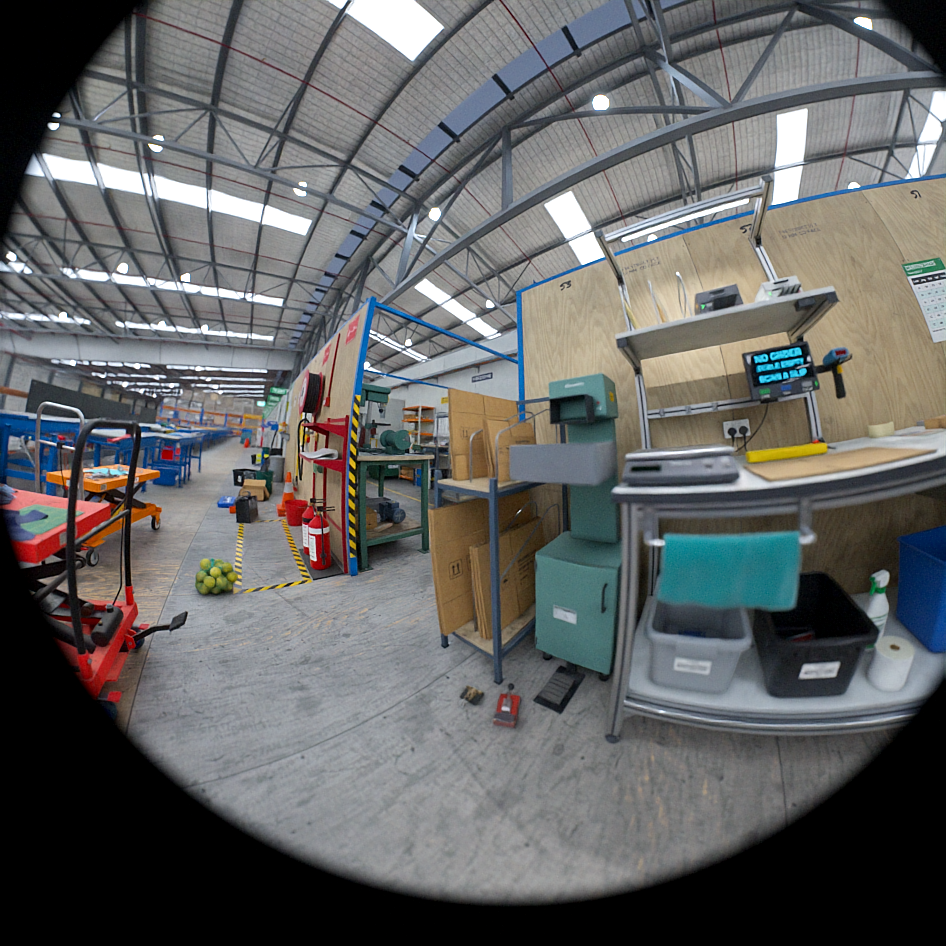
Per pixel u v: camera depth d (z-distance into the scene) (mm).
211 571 699
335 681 500
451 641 866
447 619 801
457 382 5692
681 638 405
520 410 1685
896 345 454
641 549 1047
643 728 355
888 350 483
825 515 574
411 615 1033
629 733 350
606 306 1446
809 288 757
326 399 2078
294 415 3782
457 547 974
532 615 921
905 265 398
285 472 3945
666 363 1177
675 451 611
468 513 1084
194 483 2236
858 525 460
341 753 235
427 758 290
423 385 6558
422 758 288
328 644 682
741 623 384
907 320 412
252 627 592
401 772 229
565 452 720
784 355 622
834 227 653
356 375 1706
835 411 636
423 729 392
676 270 1210
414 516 2906
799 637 312
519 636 788
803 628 355
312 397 2238
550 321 1679
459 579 922
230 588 746
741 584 302
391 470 5646
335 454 1570
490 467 1028
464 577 945
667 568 394
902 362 430
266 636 582
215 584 689
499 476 995
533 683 624
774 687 219
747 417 893
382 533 1703
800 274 787
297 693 384
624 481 587
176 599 473
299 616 797
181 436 2137
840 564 462
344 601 1035
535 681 634
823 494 292
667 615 671
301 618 788
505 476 1024
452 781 228
